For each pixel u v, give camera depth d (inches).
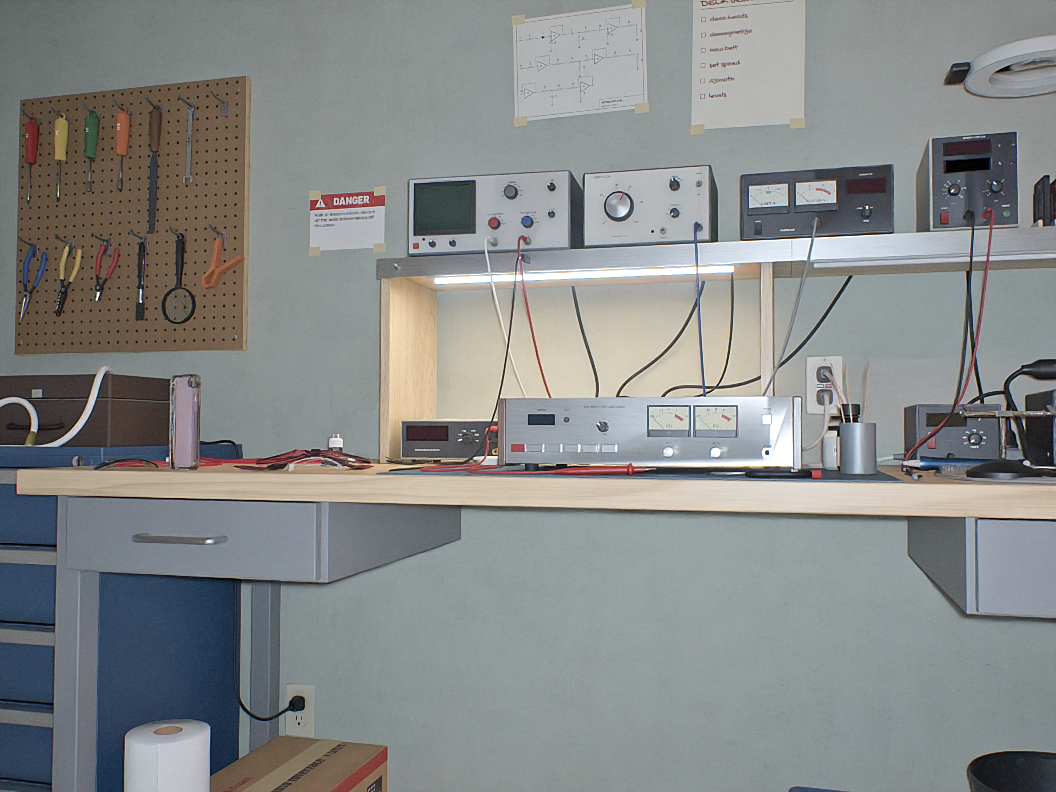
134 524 54.76
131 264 86.32
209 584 78.02
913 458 60.11
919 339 69.48
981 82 55.96
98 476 55.04
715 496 45.86
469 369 78.46
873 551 69.82
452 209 66.88
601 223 64.21
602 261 63.66
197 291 84.43
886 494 43.85
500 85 78.59
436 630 78.45
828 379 69.83
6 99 91.68
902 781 68.78
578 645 75.31
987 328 68.32
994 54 52.79
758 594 71.84
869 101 70.95
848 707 69.91
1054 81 56.02
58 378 71.29
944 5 69.81
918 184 65.71
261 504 52.67
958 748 67.89
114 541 55.07
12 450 67.90
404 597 79.28
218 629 79.22
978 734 67.58
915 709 68.71
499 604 77.11
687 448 50.58
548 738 75.69
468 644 77.69
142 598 69.92
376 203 81.11
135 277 86.16
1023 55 51.90
